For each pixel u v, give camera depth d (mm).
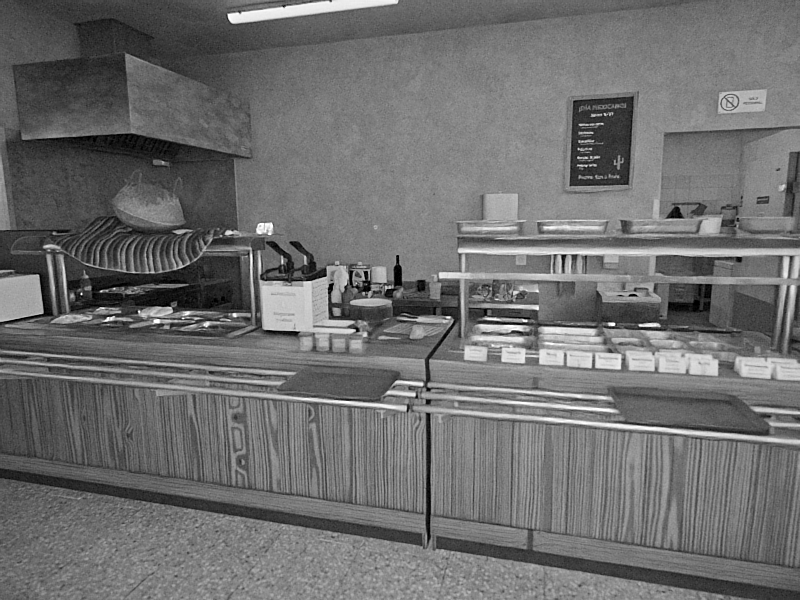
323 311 2685
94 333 2650
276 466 2407
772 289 4908
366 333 2388
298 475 2383
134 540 2379
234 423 2433
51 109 3482
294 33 4211
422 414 2172
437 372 2113
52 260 3048
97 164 4224
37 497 2758
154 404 2542
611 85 3913
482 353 2067
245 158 4812
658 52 3798
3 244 3215
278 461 2400
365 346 2322
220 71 4744
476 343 2465
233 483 2488
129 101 3316
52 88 3454
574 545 2072
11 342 2715
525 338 2406
